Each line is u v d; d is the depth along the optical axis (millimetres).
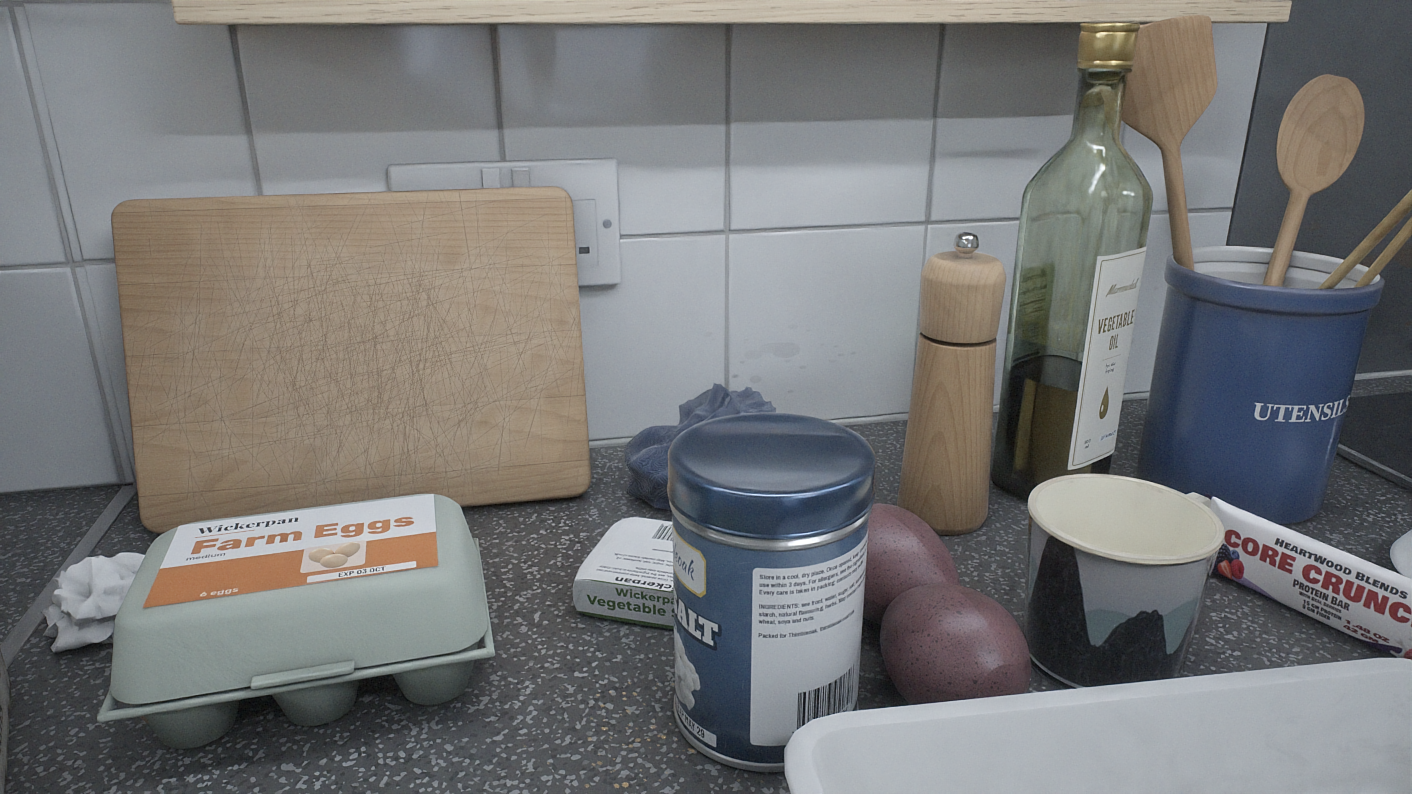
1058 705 370
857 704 440
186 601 400
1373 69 753
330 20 510
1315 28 730
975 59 683
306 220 593
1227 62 726
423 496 489
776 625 381
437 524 462
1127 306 589
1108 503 490
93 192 593
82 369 629
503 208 614
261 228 588
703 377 722
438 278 609
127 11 564
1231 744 382
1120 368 605
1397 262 822
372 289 602
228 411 590
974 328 551
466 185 630
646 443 631
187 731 412
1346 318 558
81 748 421
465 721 437
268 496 597
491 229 613
